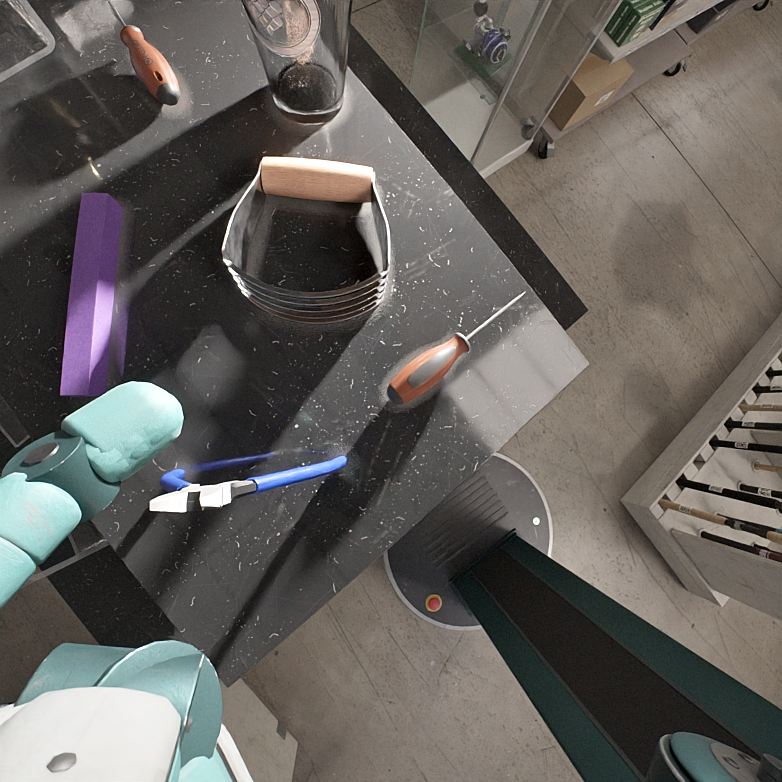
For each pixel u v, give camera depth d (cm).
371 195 29.9
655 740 40.7
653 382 148.5
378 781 112.1
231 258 24.5
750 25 193.5
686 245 161.1
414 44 150.4
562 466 136.9
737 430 135.3
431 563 100.2
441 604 99.0
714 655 138.0
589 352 145.0
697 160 169.7
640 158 163.2
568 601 69.4
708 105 176.7
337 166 27.3
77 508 7.6
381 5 150.4
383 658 117.6
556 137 140.5
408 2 153.0
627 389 145.9
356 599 118.7
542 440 136.8
